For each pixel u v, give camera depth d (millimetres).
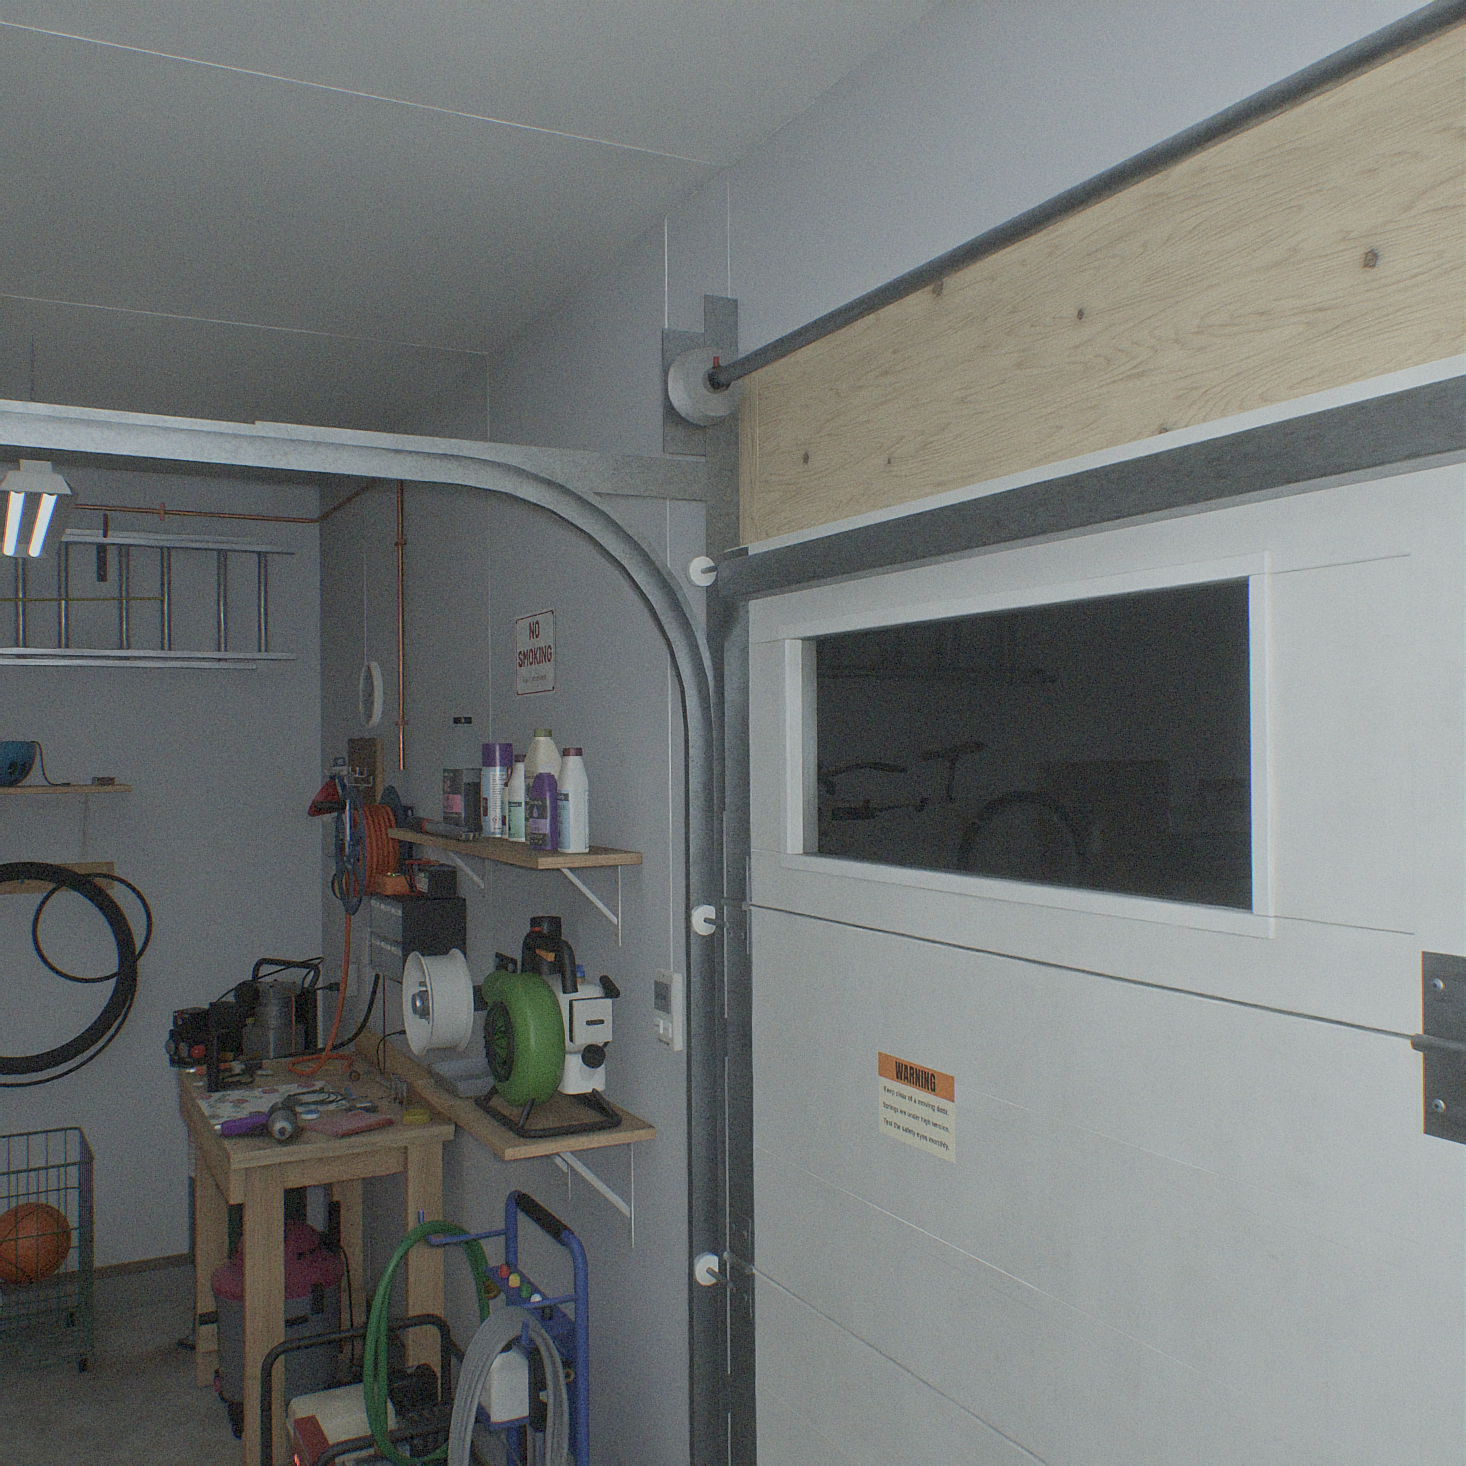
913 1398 1755
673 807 2483
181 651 4712
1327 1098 1214
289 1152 3382
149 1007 4781
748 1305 2122
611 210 2477
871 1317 1837
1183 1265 1360
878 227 1911
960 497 1664
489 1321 2421
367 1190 4456
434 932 3506
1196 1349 1346
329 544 4909
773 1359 2065
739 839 2148
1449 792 1110
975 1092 1641
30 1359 4346
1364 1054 1181
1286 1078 1252
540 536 3065
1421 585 1131
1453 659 1106
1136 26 1485
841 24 1842
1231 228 1371
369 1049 4272
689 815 2195
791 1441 2020
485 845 2818
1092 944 1470
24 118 2097
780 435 2144
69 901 4674
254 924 4938
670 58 1929
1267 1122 1271
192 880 4847
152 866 4790
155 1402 4053
